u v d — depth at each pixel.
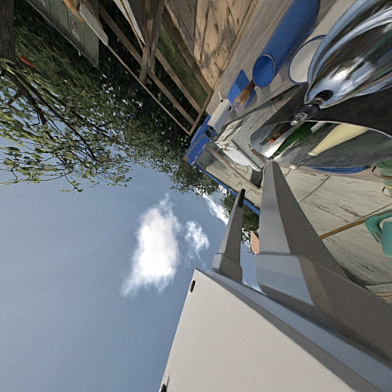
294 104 0.483
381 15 0.125
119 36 2.155
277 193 0.058
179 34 2.168
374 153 0.465
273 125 0.722
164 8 2.077
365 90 0.158
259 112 0.768
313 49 0.320
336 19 0.261
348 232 1.044
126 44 2.183
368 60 0.130
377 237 0.221
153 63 2.038
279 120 0.486
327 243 1.097
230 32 1.485
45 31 3.897
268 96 0.513
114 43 3.725
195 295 0.069
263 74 0.396
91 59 2.175
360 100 0.367
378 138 0.500
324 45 0.156
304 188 1.311
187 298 0.085
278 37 0.324
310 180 1.281
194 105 2.547
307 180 1.300
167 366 0.074
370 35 0.129
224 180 2.511
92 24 1.892
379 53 0.128
